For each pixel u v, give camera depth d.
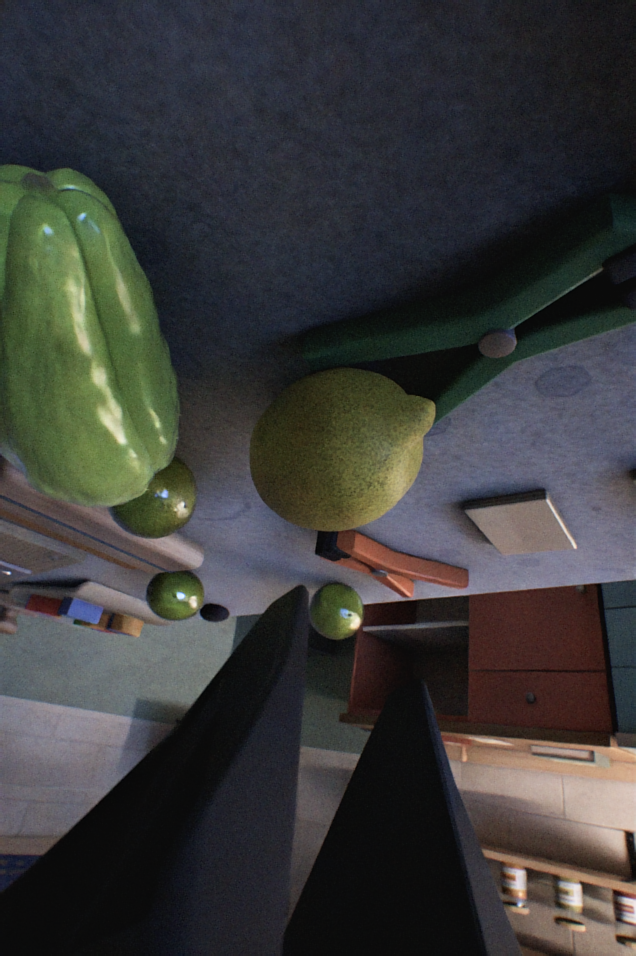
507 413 0.264
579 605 1.850
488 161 0.158
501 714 1.860
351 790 0.146
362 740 2.774
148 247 0.204
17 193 0.155
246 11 0.134
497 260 0.188
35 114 0.165
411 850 0.125
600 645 1.749
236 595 0.659
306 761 2.951
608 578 0.440
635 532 0.359
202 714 0.120
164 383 0.218
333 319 0.224
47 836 2.068
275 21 0.135
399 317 0.205
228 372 0.266
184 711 2.628
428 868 0.120
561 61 0.134
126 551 0.471
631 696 1.577
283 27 0.136
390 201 0.174
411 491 0.351
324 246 0.193
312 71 0.144
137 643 2.522
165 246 0.202
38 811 2.063
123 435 0.211
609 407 0.250
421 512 0.378
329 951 0.124
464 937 0.107
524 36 0.131
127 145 0.169
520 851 2.085
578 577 0.447
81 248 0.162
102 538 0.448
